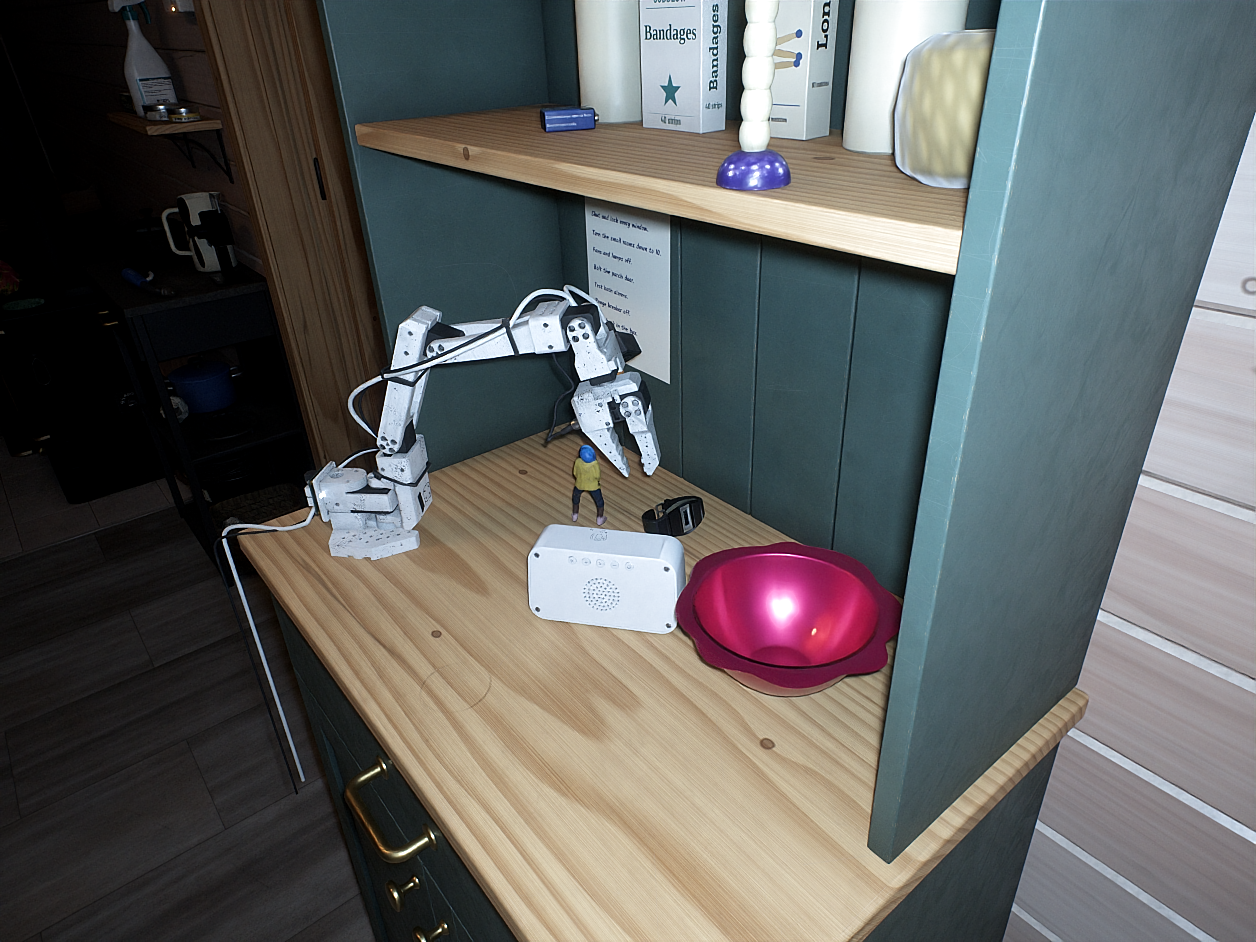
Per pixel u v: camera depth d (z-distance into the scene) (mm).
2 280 2634
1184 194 439
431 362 718
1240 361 506
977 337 360
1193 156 429
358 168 831
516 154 608
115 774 1775
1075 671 647
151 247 2205
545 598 750
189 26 1929
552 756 621
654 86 685
